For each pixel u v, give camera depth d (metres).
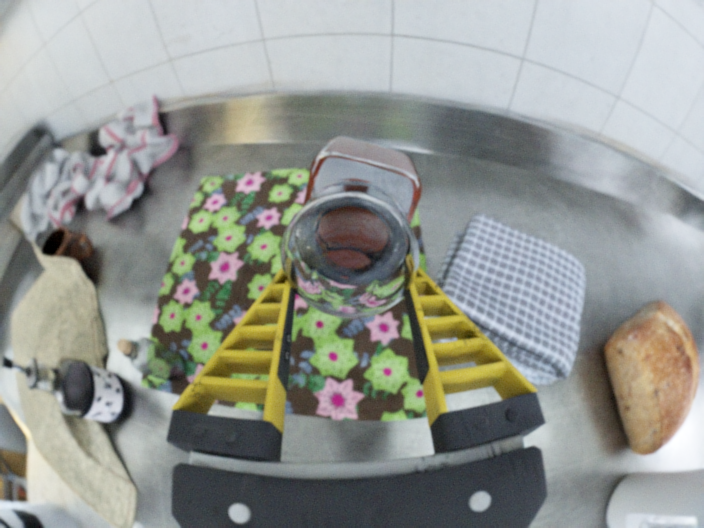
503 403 0.074
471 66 0.342
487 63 0.329
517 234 0.295
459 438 0.068
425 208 0.399
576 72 0.280
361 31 0.330
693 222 0.342
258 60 0.389
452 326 0.105
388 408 0.271
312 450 0.252
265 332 0.104
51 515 0.163
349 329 0.318
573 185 0.419
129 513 0.186
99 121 0.507
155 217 0.428
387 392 0.280
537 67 0.304
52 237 0.354
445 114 0.391
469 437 0.067
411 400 0.273
